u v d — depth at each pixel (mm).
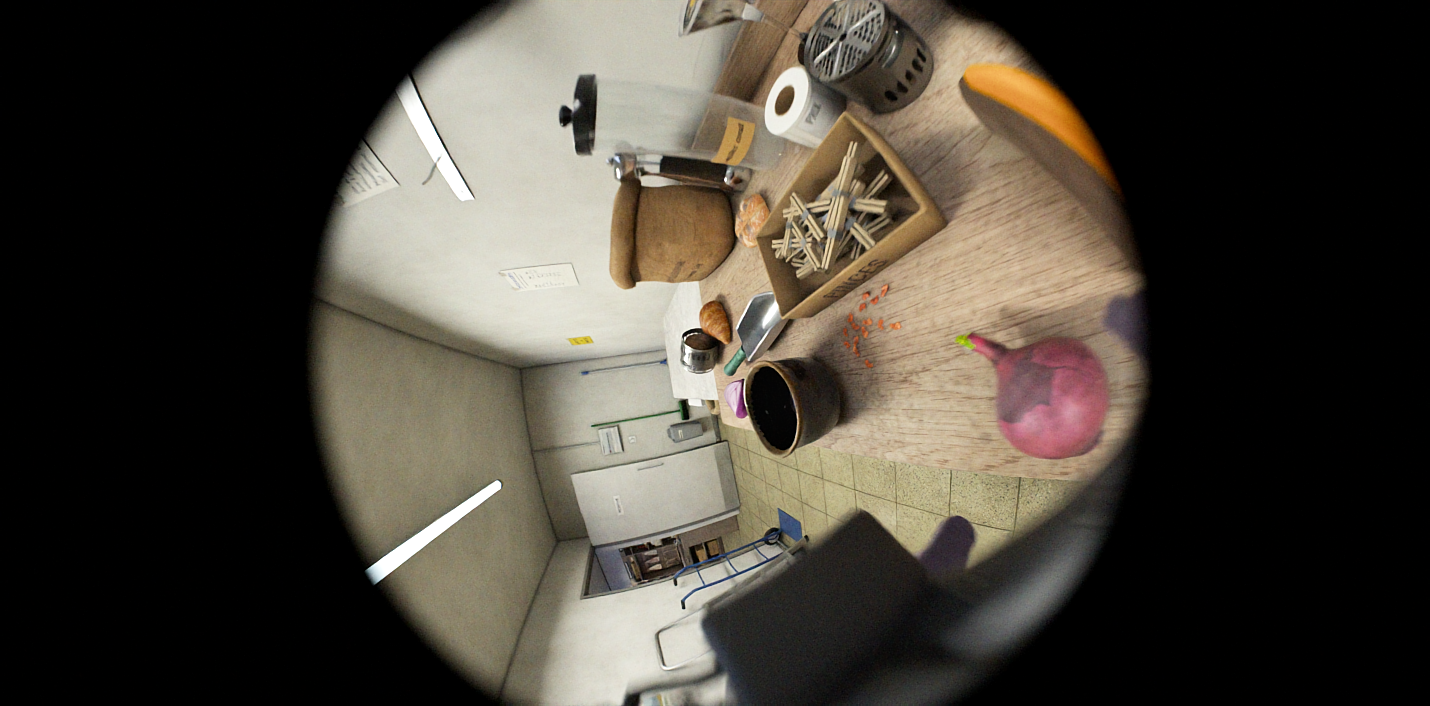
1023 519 456
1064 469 75
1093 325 62
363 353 479
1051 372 65
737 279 503
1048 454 63
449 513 809
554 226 615
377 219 237
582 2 122
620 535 2458
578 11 133
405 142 158
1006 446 120
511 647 703
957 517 83
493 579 973
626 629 1159
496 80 178
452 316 877
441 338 1058
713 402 1948
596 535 2350
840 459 1410
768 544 2079
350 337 399
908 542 930
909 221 140
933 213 132
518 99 232
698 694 659
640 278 541
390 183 198
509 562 1259
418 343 910
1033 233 89
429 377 993
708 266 531
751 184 400
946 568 64
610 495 2525
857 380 264
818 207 221
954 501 743
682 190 429
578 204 565
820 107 188
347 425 337
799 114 194
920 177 155
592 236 726
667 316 1418
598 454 2817
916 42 82
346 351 375
